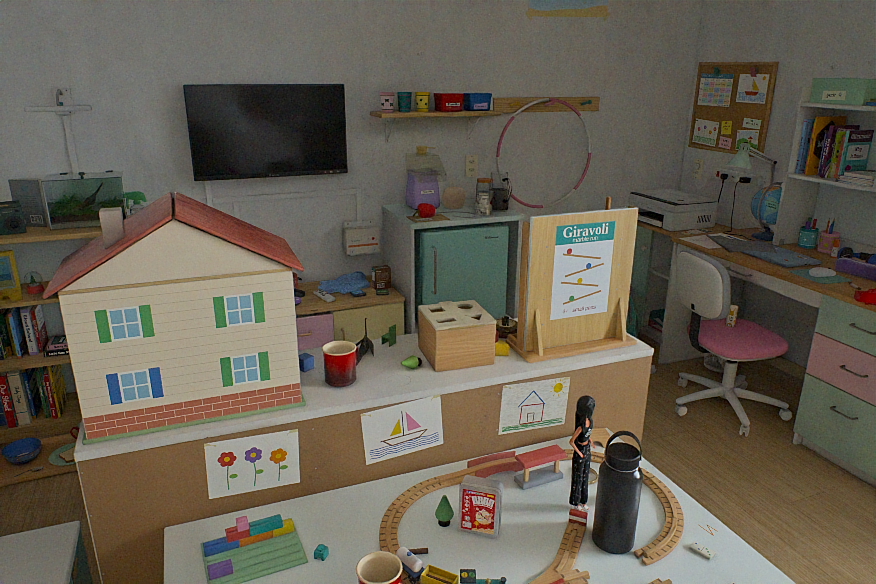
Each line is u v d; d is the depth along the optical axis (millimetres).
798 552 2187
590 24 3538
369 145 3291
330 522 1464
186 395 1413
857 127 2935
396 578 1176
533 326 1778
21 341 2800
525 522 1467
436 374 1691
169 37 2814
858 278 2688
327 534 1426
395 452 1633
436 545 1395
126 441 1379
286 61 3022
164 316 1344
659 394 3257
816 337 2642
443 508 1437
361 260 3467
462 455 1716
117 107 2823
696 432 2916
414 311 3148
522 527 1451
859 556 2168
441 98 3203
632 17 3620
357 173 3312
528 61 3470
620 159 3883
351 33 3090
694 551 1379
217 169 2940
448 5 3220
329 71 3107
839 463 2663
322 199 3286
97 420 1358
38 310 2841
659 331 3851
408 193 3308
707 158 3866
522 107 3486
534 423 1774
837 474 2613
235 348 1421
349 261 3443
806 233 3119
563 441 1789
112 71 2774
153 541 1463
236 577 1290
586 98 3649
